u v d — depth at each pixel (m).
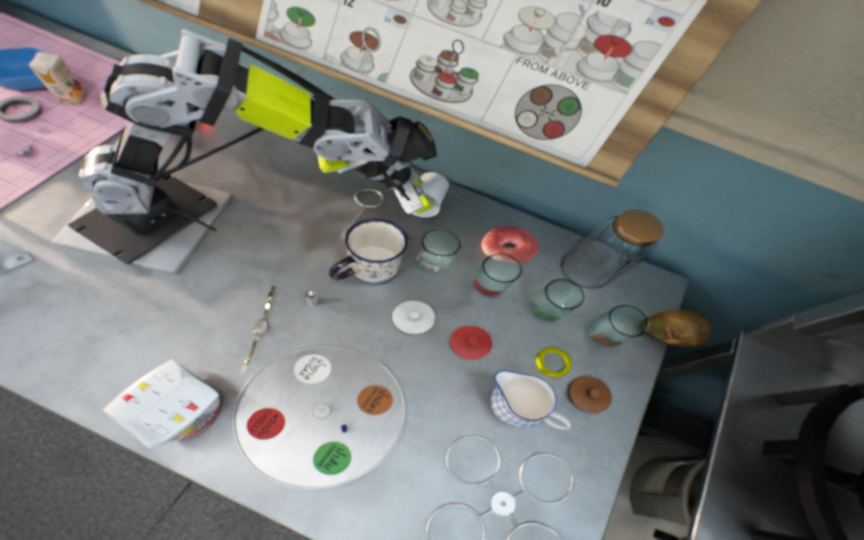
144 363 0.670
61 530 1.179
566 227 0.921
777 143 0.593
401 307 0.757
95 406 0.633
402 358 0.723
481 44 0.496
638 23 0.447
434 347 0.739
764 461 0.666
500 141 0.529
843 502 0.651
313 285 0.766
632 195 0.774
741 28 0.498
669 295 0.849
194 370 0.674
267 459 0.622
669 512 0.831
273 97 0.537
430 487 0.636
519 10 0.471
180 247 0.756
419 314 0.740
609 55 0.467
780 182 0.640
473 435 0.675
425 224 0.858
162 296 0.723
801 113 0.549
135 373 0.661
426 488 0.635
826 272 0.746
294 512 0.601
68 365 0.655
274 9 0.541
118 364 0.664
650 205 0.777
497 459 0.666
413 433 0.669
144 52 0.994
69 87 0.848
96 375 0.653
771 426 0.695
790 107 0.548
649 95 0.475
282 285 0.759
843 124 0.540
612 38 0.459
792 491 0.650
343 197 0.865
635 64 0.464
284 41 0.556
